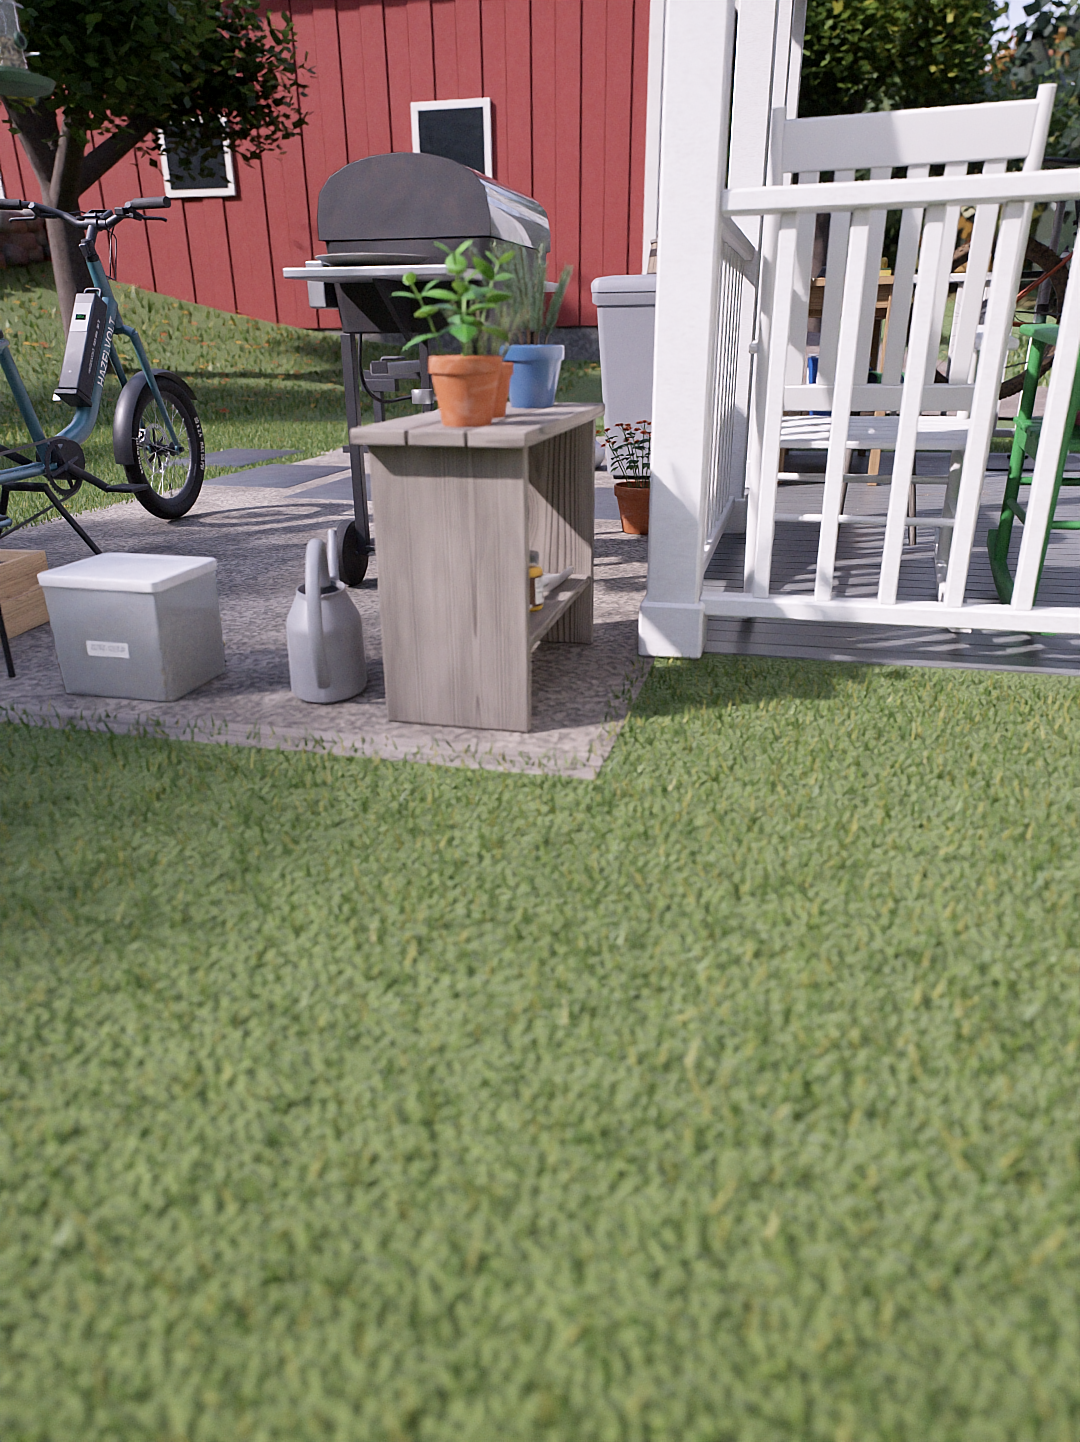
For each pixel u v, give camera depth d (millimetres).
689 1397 685
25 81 1961
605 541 3429
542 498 2203
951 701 1926
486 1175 861
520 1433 664
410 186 2439
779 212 1893
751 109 3067
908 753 1695
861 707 1909
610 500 4225
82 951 1178
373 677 2098
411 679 1811
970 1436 662
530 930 1209
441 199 2432
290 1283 768
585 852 1343
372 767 1668
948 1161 873
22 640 2374
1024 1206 830
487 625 1737
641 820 1459
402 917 1239
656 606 2159
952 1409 663
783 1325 733
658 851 1389
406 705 1833
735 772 1634
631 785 1591
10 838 1447
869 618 2094
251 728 1830
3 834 1436
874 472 4508
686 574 2131
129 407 3534
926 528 3564
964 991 1093
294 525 3767
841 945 1175
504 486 1642
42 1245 805
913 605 2080
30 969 1149
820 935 1186
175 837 1443
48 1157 889
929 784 1585
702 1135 901
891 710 1837
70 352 3270
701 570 2174
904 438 1970
